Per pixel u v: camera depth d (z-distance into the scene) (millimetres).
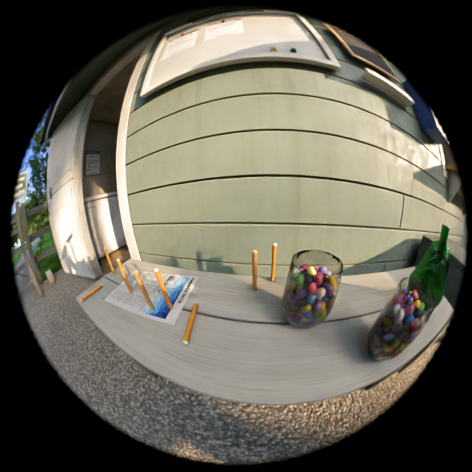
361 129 253
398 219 303
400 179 254
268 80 266
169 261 558
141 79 290
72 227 718
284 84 262
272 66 236
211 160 394
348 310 209
